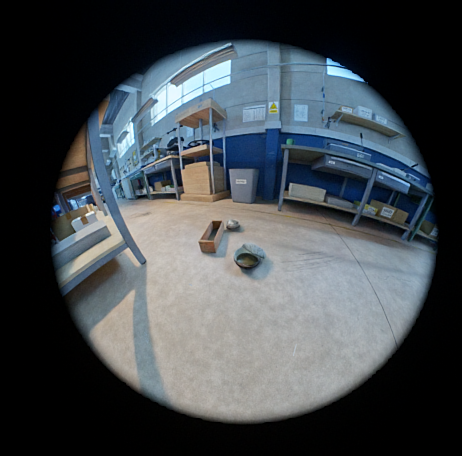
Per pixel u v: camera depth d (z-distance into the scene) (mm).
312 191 1085
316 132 1080
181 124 1231
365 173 669
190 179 1606
